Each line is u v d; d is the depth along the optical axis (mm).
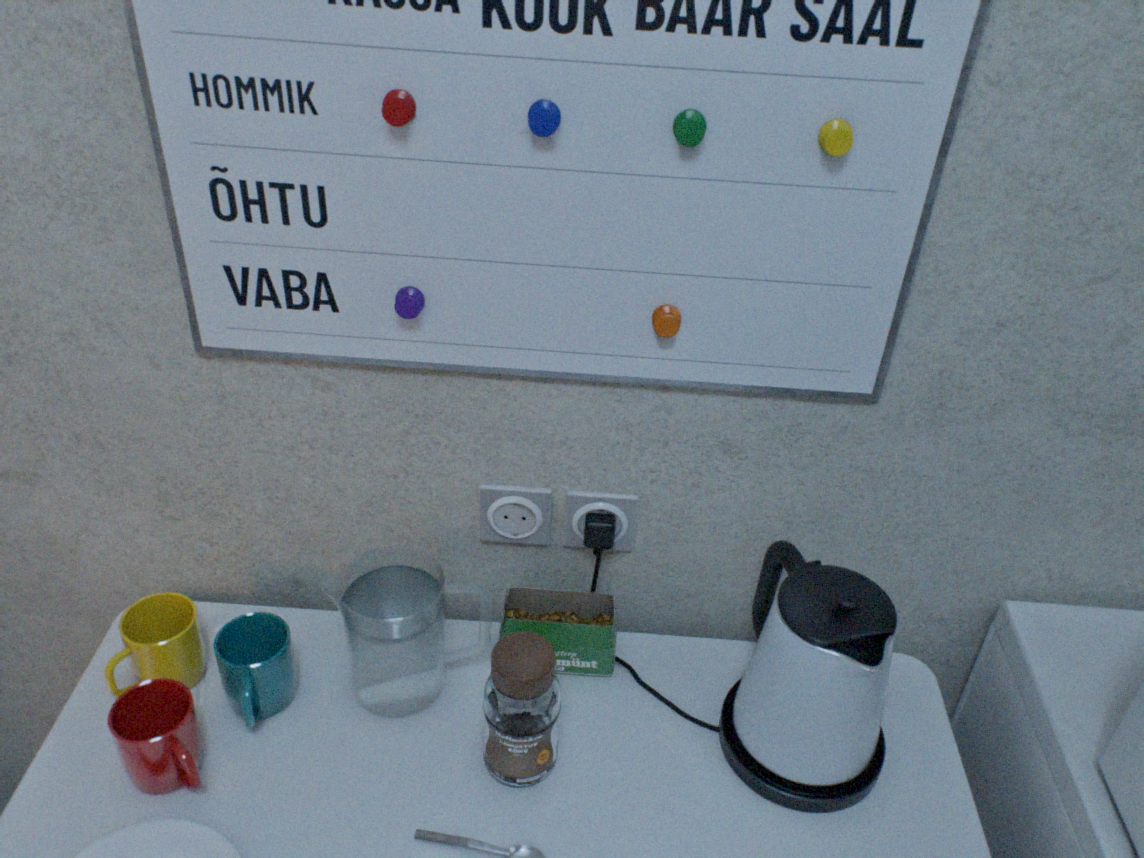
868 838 1053
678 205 944
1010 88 880
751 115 892
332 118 913
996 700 1201
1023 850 1109
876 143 901
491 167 932
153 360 1092
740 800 1081
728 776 1104
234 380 1102
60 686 1422
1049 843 1052
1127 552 1180
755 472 1139
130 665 1129
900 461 1120
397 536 1225
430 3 851
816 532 1187
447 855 1014
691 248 969
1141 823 926
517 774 1060
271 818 1037
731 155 914
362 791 1067
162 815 1035
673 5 842
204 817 1035
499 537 1205
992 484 1132
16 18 890
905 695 1207
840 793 1074
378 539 1229
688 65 869
